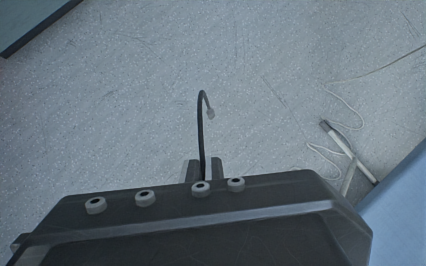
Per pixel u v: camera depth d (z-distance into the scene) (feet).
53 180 3.548
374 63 3.969
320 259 0.221
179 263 0.224
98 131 3.640
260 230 0.258
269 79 3.849
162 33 3.812
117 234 0.257
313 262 0.218
